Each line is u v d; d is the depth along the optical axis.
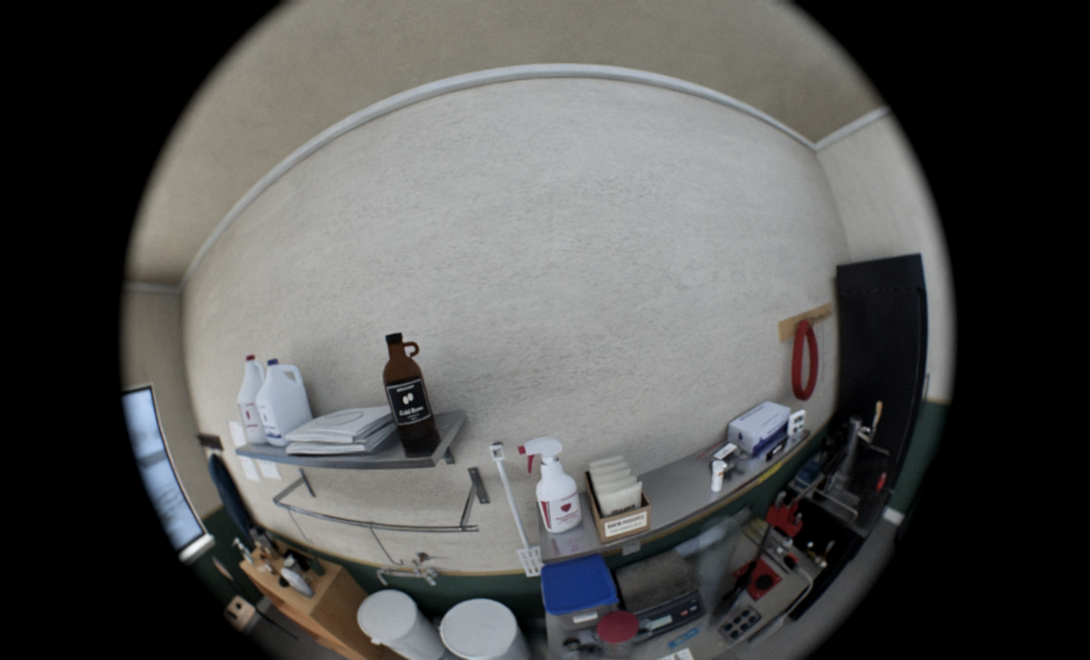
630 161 0.645
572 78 0.621
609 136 0.638
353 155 0.593
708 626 0.291
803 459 0.752
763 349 0.695
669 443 0.684
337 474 0.633
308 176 0.582
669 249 0.661
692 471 0.601
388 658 0.325
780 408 0.594
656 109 0.642
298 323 0.608
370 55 0.323
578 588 0.512
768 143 0.675
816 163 0.706
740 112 0.661
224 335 0.572
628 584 0.569
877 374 0.409
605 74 0.597
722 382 0.687
